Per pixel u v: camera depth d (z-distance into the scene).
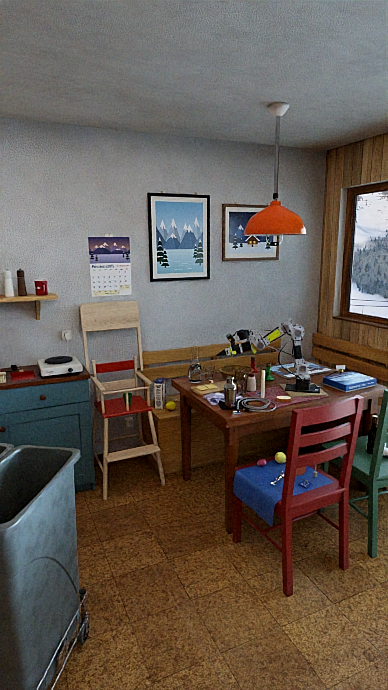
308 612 1.979
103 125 2.867
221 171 3.339
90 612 1.992
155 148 3.097
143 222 3.166
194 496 2.912
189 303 3.444
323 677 1.680
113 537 2.508
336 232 3.681
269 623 1.924
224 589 2.118
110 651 1.798
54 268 2.973
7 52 1.790
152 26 1.593
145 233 3.188
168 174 3.173
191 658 1.764
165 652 1.791
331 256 3.764
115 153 2.991
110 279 3.145
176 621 1.939
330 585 2.135
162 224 3.217
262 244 3.603
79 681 1.675
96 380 3.012
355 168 3.423
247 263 3.591
